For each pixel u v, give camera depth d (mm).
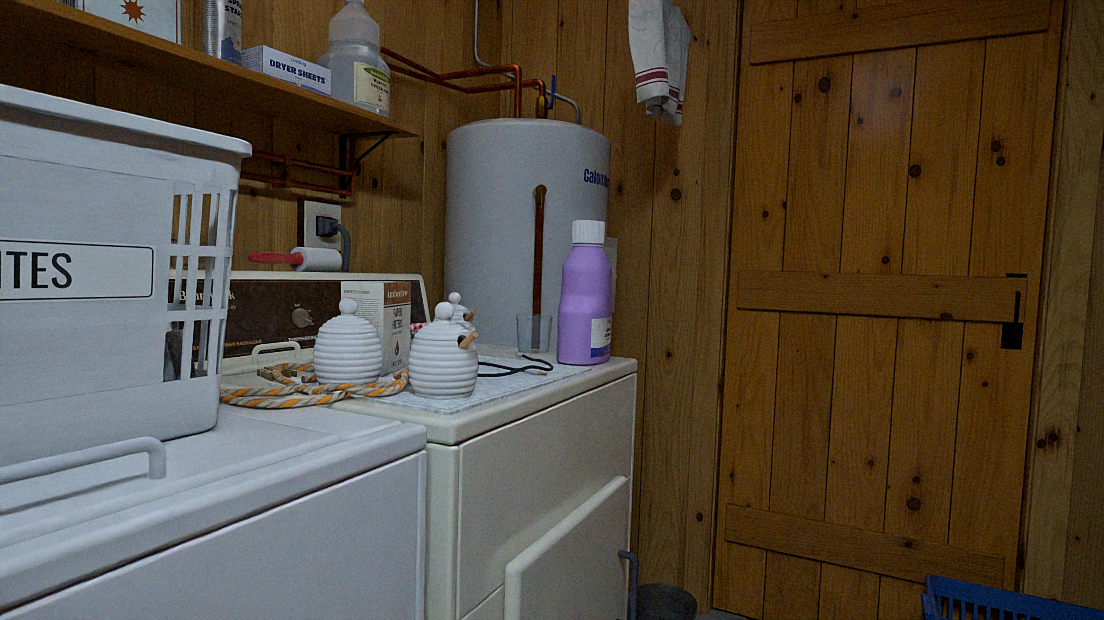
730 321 1968
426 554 753
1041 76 1590
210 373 629
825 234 1833
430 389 826
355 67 1409
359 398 831
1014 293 1621
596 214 1724
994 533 1679
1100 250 1530
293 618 554
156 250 565
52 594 386
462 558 760
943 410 1720
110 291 535
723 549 2010
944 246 1701
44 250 488
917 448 1752
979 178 1659
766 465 1938
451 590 744
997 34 1615
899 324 1758
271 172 1425
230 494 491
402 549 687
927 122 1706
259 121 1384
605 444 1186
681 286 2003
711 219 1935
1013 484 1655
